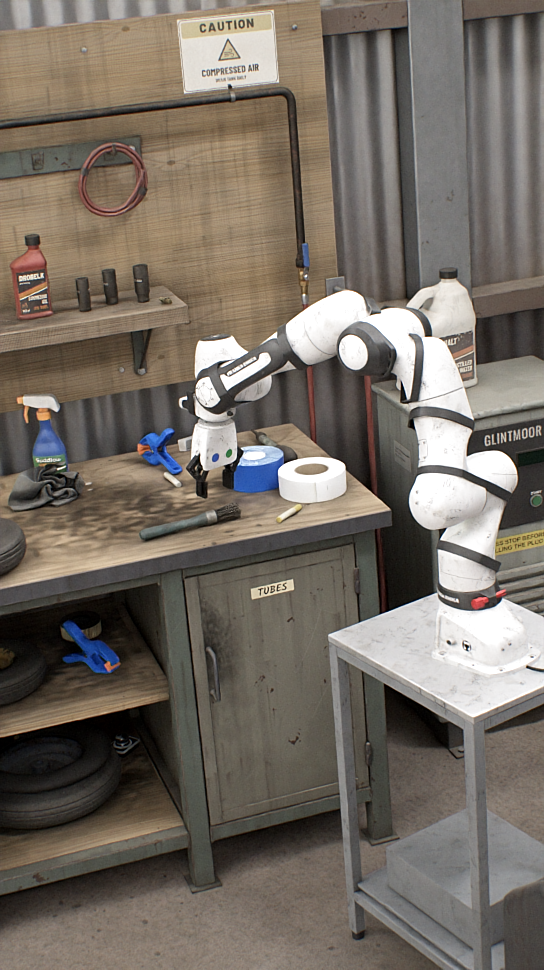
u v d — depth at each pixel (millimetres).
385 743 3729
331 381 4239
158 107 3660
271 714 3605
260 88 3790
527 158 4209
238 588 3472
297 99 3828
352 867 3396
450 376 2942
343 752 3292
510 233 4275
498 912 3169
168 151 3767
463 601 3032
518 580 4065
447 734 4171
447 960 3182
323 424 4285
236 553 3404
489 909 3030
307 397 4233
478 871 2984
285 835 3872
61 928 3592
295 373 4204
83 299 3661
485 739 4224
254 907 3610
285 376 4206
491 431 3893
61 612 4005
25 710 3536
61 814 3659
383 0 3910
